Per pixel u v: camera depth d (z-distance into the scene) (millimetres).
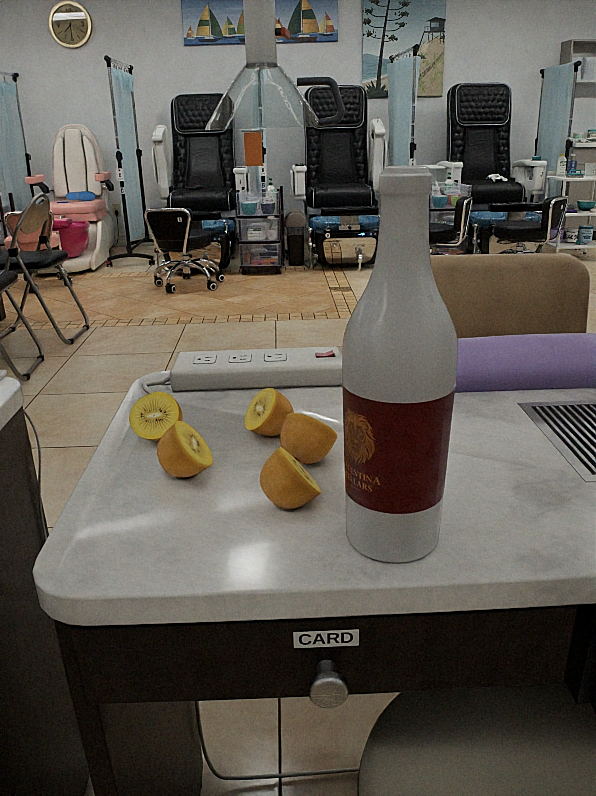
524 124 6256
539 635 501
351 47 5960
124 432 723
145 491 604
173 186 5860
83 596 469
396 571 486
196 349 3428
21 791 829
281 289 4640
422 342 425
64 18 5770
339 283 4769
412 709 725
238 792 1123
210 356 864
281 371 822
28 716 866
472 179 5876
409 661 507
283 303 4271
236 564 499
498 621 494
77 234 5235
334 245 5020
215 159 5839
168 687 510
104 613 473
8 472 842
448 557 499
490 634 499
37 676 905
